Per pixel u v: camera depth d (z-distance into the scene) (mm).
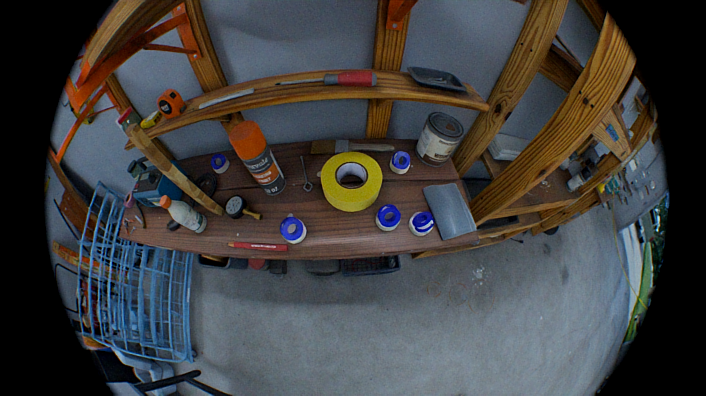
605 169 324
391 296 1125
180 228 386
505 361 786
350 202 395
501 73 354
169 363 585
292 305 1066
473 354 874
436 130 421
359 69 352
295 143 541
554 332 794
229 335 894
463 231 415
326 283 1155
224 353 811
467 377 778
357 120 541
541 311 951
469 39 291
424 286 1157
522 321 944
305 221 423
